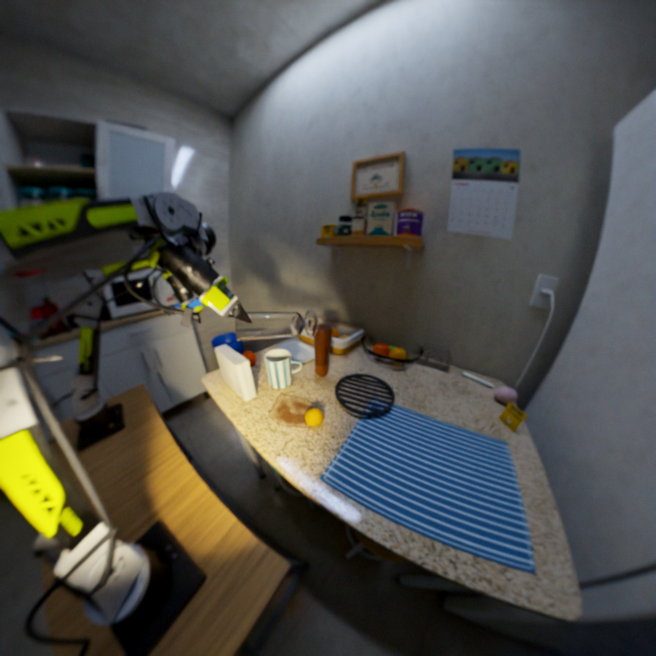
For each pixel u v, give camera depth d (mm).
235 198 1168
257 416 379
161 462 260
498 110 246
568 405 265
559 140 187
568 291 331
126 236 715
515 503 168
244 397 411
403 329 755
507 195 357
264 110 717
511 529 135
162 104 478
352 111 498
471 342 594
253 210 1080
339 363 643
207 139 848
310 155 698
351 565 429
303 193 808
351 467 279
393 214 541
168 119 566
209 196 1094
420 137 428
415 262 634
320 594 326
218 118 812
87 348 229
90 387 239
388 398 448
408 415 406
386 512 201
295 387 497
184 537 154
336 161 645
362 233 626
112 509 137
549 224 311
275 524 568
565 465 205
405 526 178
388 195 584
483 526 153
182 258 202
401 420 391
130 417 335
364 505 213
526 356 471
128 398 394
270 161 849
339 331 895
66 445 53
